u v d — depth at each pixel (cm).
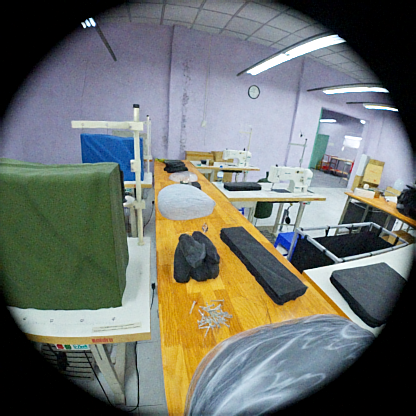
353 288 69.5
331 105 472.6
